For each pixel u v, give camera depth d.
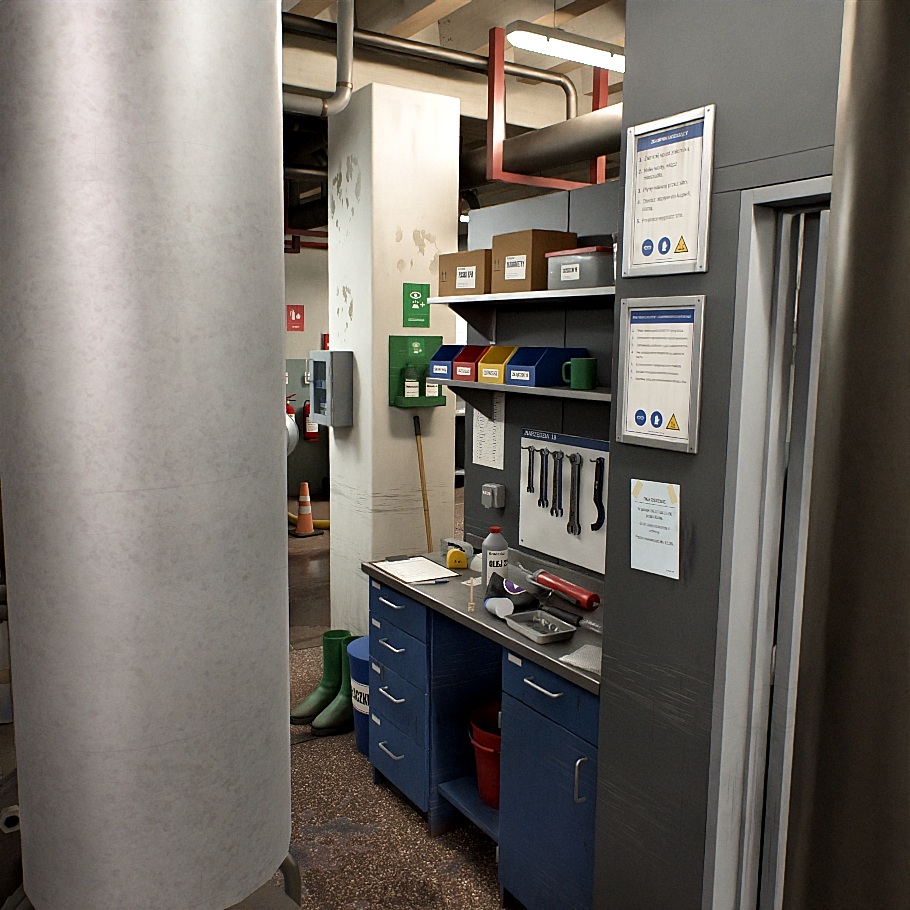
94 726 0.350
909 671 0.083
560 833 2.360
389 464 4.191
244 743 0.378
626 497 2.023
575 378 2.620
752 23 1.653
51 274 0.328
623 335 1.984
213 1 0.332
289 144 5.627
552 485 3.035
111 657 0.347
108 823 0.356
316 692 3.959
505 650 2.532
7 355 0.343
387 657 3.183
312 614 5.439
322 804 3.239
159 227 0.330
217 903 0.376
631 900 2.092
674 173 1.834
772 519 1.806
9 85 0.325
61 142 0.320
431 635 2.937
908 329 0.081
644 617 1.997
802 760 0.097
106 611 0.344
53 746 0.356
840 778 0.090
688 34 1.786
